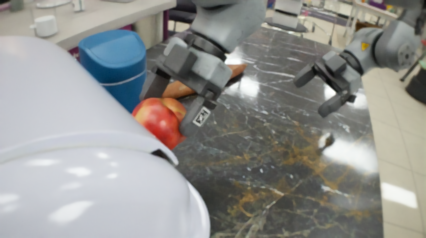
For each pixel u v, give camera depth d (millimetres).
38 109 75
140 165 85
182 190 101
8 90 79
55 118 74
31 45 128
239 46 946
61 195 61
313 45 1080
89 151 74
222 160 467
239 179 434
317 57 959
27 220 54
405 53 380
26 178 56
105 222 73
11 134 61
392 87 2788
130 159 83
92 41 474
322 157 495
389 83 2876
